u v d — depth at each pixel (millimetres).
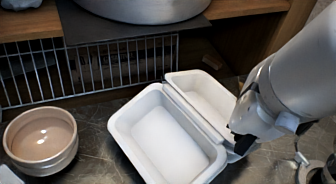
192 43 1285
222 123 633
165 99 598
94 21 642
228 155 539
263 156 642
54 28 614
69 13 653
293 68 215
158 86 602
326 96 198
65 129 593
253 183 592
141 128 617
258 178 601
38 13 648
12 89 972
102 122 658
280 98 249
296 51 210
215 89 673
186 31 1349
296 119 254
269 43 936
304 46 199
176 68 1085
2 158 569
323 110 220
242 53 1085
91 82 1037
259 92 291
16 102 935
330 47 170
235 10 763
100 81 1046
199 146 565
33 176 550
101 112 679
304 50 198
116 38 607
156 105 630
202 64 1185
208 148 536
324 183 563
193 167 549
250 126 317
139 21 639
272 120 290
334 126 732
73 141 517
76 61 947
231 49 1151
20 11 646
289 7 828
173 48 1072
